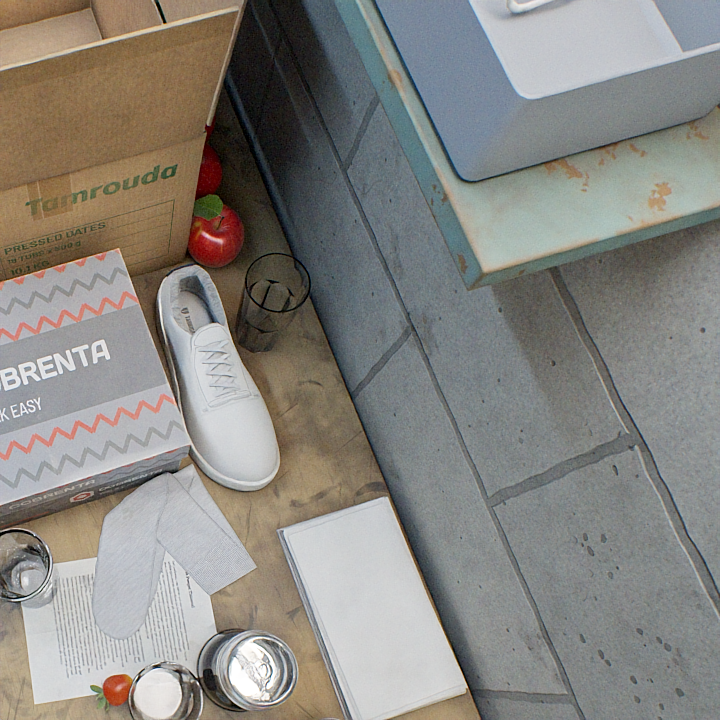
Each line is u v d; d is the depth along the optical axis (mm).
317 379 951
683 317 449
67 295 832
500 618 758
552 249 368
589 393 543
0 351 816
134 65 599
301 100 850
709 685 514
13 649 871
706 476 466
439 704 857
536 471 630
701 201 374
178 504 905
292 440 932
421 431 804
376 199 754
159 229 891
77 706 856
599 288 505
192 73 634
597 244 374
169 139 732
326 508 911
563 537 621
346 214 825
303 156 887
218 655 757
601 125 357
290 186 949
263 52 911
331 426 936
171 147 754
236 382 848
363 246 809
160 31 568
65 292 833
